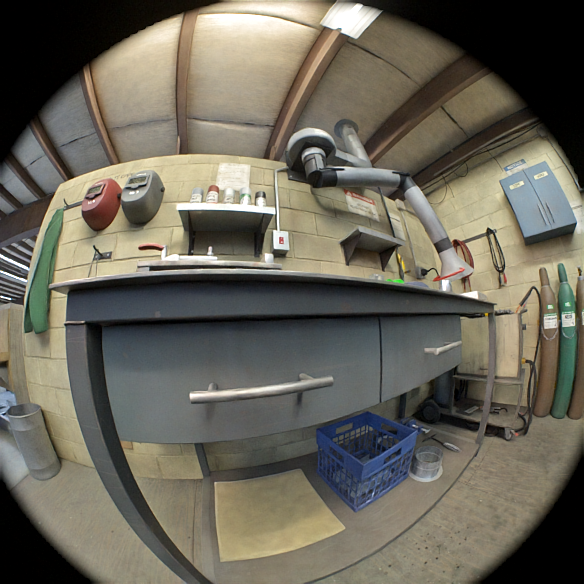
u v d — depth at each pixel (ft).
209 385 0.626
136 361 0.555
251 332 0.710
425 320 1.093
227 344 0.677
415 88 1.492
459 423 3.057
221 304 0.619
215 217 2.584
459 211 3.951
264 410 0.700
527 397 1.859
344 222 3.964
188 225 2.656
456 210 4.052
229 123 3.660
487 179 2.468
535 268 1.833
